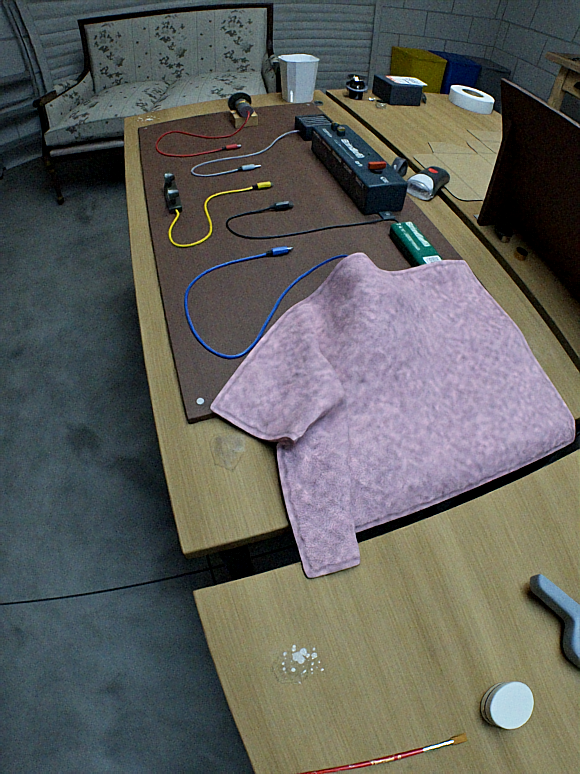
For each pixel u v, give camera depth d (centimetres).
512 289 67.8
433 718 34.3
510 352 59.1
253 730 34.1
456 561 44.2
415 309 57.6
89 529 123.0
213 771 84.5
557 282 69.9
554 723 32.7
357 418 51.4
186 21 178.0
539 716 33.2
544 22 226.4
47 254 193.5
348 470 46.8
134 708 93.6
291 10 223.2
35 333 165.1
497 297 66.5
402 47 263.7
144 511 127.3
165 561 119.2
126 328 166.3
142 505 128.3
